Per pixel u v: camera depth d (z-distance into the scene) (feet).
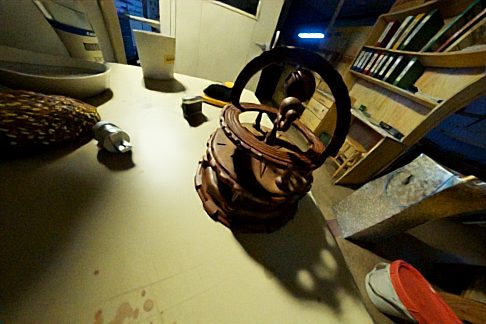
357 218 3.086
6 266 0.201
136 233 0.312
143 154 0.496
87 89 0.597
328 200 4.212
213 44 3.875
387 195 2.525
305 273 0.360
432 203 1.905
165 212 0.375
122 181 0.394
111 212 0.323
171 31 3.464
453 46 2.630
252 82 5.052
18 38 0.708
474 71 2.736
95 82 0.613
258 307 0.276
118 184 0.383
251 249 0.373
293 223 0.477
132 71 1.104
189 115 0.781
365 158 3.997
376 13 7.174
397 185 2.378
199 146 0.628
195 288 0.272
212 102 1.001
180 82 1.197
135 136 0.549
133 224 0.324
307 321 0.271
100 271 0.233
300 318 0.274
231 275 0.313
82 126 0.433
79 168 0.369
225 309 0.258
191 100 0.731
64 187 0.315
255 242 0.391
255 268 0.339
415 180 2.063
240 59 4.369
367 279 2.518
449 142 8.091
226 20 3.477
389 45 3.827
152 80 1.059
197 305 0.250
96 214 0.305
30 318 0.177
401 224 2.542
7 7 0.688
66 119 0.387
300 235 0.449
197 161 0.557
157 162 0.491
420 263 3.279
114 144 0.421
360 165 4.281
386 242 3.562
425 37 3.282
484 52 2.363
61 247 0.234
